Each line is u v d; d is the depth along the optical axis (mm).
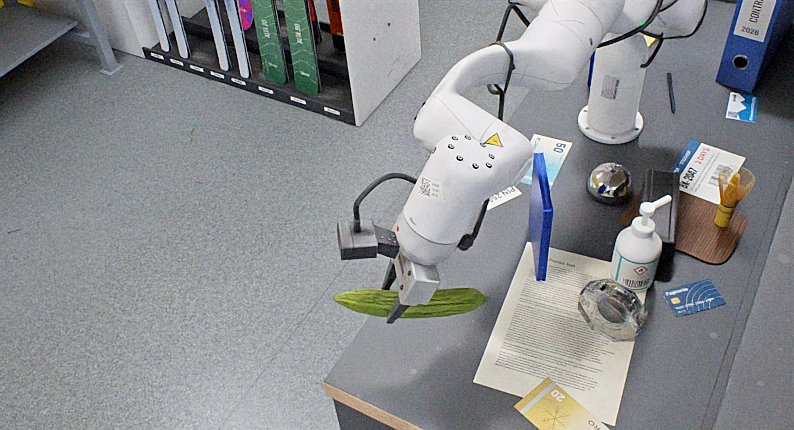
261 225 2624
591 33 925
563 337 1192
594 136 1500
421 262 878
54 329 2373
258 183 2773
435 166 805
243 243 2572
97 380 2232
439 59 3232
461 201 810
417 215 840
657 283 1254
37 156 2964
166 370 2240
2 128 3102
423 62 3224
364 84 2876
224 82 3201
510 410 1113
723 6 1803
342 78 3167
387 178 870
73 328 2371
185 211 2697
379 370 1174
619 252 1201
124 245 2602
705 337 1176
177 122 3053
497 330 1209
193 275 2488
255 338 2298
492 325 1218
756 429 812
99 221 2691
